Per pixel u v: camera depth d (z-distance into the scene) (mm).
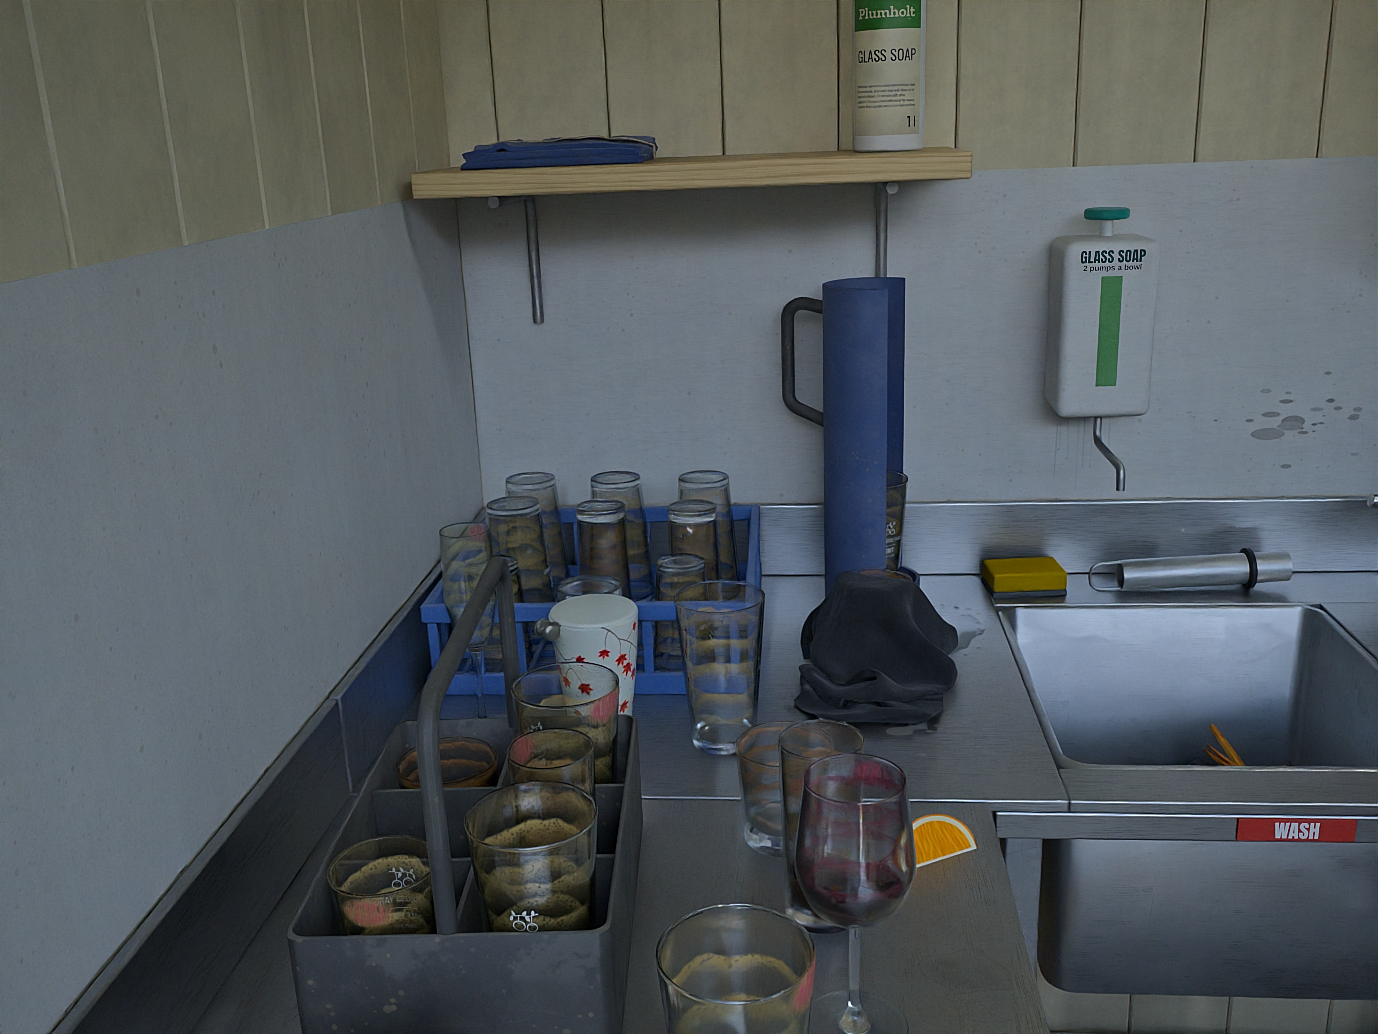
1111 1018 1893
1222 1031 1882
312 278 1143
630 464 1699
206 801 933
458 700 1379
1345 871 1191
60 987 750
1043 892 1264
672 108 1561
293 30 1116
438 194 1376
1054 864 1231
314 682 1138
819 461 1674
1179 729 1600
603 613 1229
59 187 766
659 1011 883
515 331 1659
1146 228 1550
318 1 1174
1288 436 1609
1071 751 1622
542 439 1700
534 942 802
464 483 1639
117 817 813
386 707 1291
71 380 768
